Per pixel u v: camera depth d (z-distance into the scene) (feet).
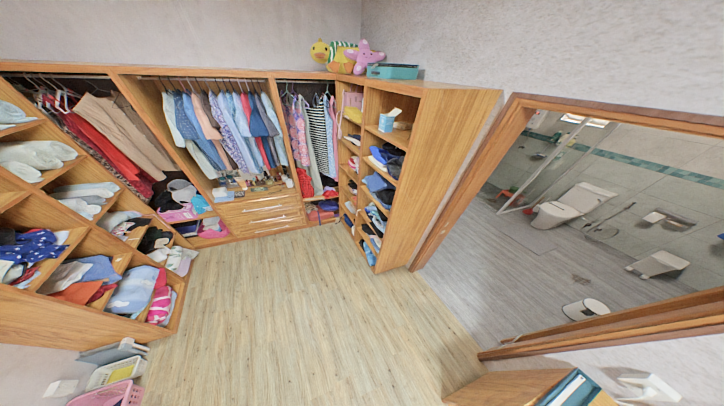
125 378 4.300
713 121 1.608
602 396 2.835
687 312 2.209
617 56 1.952
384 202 4.661
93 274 4.037
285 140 5.663
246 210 6.984
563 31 2.221
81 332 3.832
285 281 6.796
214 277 6.805
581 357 3.026
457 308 6.282
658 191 7.341
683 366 2.152
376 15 4.905
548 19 2.298
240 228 7.534
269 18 4.925
